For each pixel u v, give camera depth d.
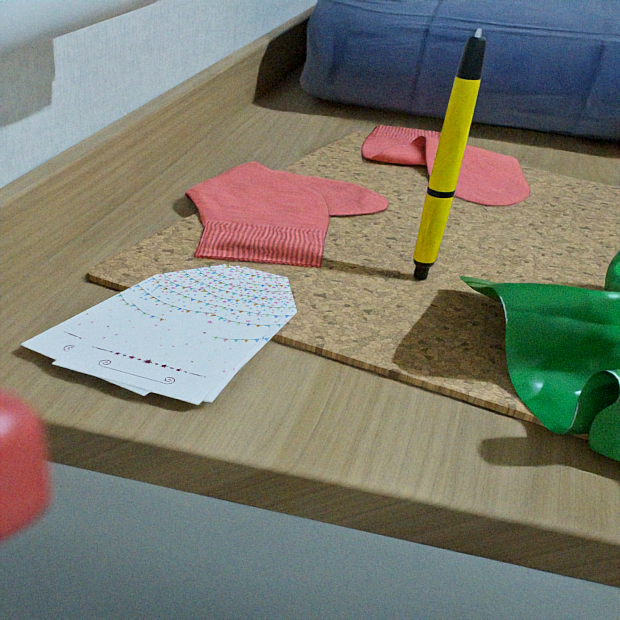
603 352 0.333
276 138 0.601
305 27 0.759
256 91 0.669
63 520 0.352
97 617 0.392
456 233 0.472
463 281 0.387
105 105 0.458
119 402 0.322
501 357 0.363
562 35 0.594
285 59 0.724
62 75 0.407
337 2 0.623
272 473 0.298
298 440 0.311
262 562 0.337
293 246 0.435
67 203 0.417
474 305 0.401
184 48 0.541
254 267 0.418
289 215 0.469
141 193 0.497
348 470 0.298
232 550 0.337
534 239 0.473
